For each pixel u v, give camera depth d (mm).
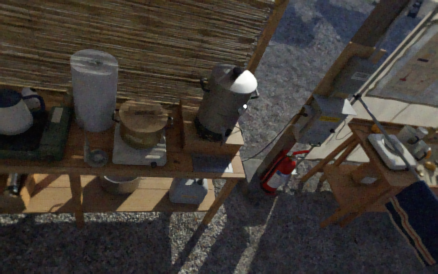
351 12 7362
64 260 1673
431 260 1488
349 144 2295
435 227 1479
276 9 1385
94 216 1912
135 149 1399
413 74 1981
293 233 2308
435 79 2061
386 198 2477
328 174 2457
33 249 1678
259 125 3080
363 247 2415
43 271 1608
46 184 1703
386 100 2213
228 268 1935
